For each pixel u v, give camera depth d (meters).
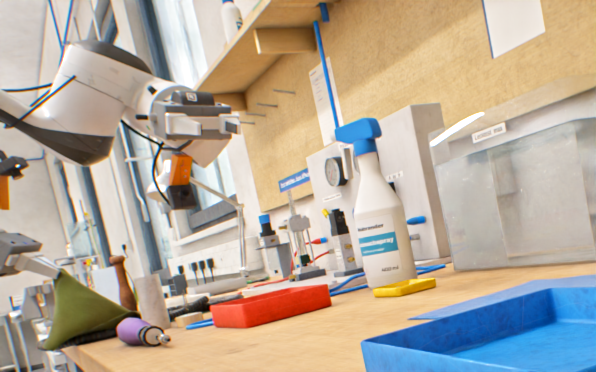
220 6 2.413
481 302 0.607
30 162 9.781
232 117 0.953
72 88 0.937
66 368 2.275
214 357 0.605
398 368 0.327
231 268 2.810
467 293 0.708
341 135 0.969
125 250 5.527
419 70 1.435
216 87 2.222
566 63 1.086
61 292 1.048
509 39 1.183
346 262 1.284
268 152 2.288
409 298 0.773
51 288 1.997
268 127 2.237
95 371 0.847
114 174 5.138
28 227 9.750
